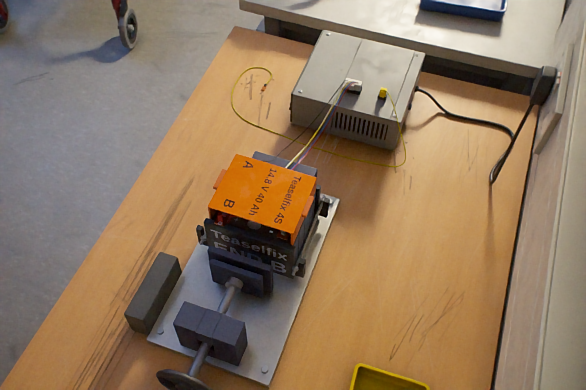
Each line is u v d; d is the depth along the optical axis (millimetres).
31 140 2302
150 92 2453
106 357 934
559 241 655
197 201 1105
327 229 1055
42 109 2395
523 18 1323
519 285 740
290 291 985
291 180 958
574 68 824
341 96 1133
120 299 991
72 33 2657
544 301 614
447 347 943
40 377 918
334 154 1170
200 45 2619
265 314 961
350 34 1332
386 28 1309
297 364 926
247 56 1333
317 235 1047
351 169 1148
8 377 918
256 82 1286
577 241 654
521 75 1262
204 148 1179
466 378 916
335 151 1174
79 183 2185
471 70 1338
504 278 1013
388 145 1155
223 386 907
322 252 1041
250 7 1374
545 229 701
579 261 640
